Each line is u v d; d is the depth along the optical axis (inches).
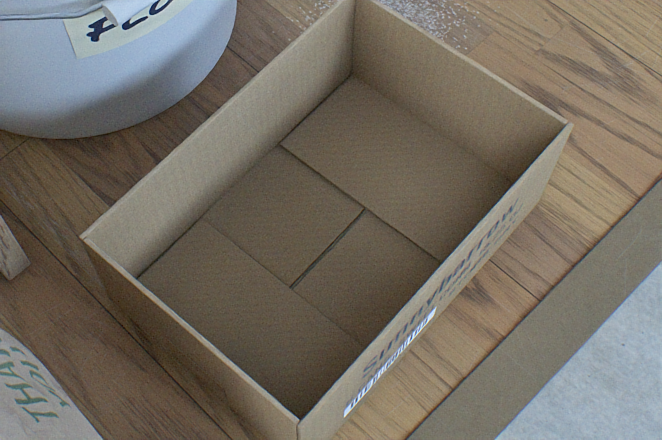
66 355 28.62
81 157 31.99
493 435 26.86
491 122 28.89
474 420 27.09
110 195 31.24
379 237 29.91
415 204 30.23
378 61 30.96
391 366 27.46
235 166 30.09
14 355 20.78
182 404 27.75
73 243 30.43
